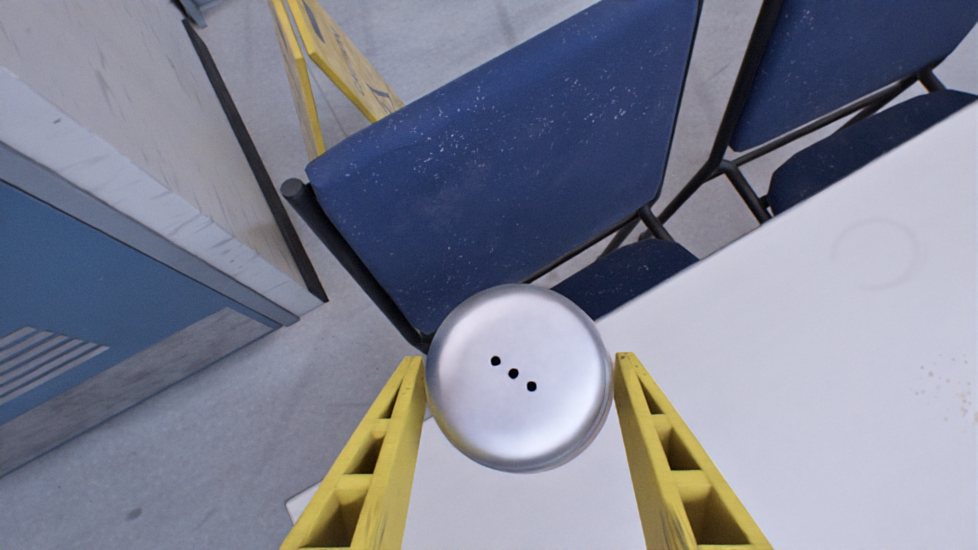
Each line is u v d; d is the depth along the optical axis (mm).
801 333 461
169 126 852
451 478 438
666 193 1313
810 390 446
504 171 548
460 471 439
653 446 99
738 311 469
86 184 638
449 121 461
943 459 426
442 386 108
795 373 451
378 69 1465
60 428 1105
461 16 1507
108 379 1036
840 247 483
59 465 1180
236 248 900
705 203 1300
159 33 1116
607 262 771
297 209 470
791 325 463
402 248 560
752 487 426
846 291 470
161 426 1196
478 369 108
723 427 440
